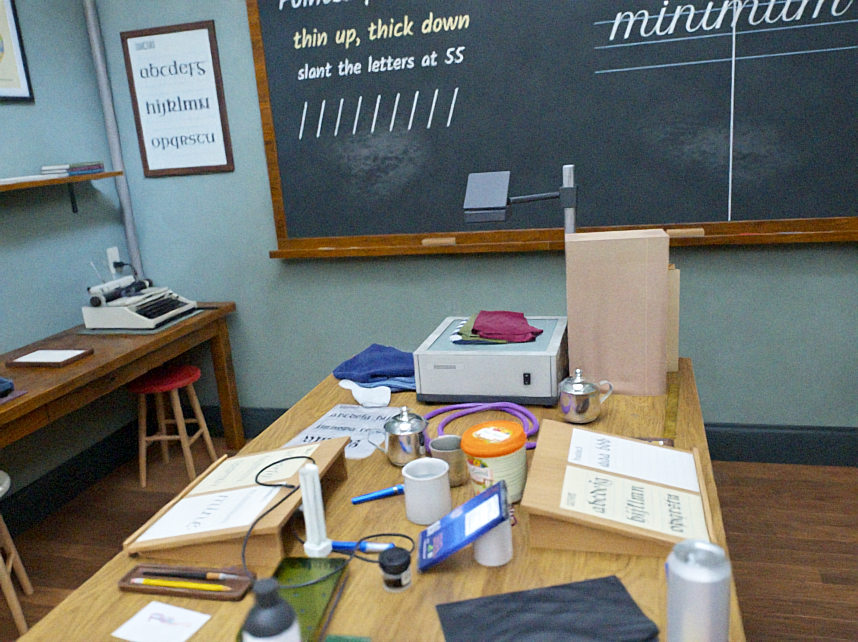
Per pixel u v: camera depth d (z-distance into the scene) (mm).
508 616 984
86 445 3224
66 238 3117
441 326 1937
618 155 2792
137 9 3183
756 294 2802
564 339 1813
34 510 2925
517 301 3066
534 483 1173
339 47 2973
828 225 2645
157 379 3130
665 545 1069
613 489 1186
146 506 3005
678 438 1472
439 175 3000
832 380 2810
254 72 3114
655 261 1621
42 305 2991
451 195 3009
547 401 1664
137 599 1090
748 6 2547
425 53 2887
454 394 1723
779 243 2733
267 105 3105
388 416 1707
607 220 2866
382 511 1284
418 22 2863
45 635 1025
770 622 2047
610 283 1651
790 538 2428
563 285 2995
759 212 2711
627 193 2819
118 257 3417
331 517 1278
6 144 2825
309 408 1797
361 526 1241
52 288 3042
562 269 2979
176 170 3316
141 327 2918
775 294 2784
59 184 3081
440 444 1375
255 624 726
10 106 2844
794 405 2872
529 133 2860
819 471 2846
